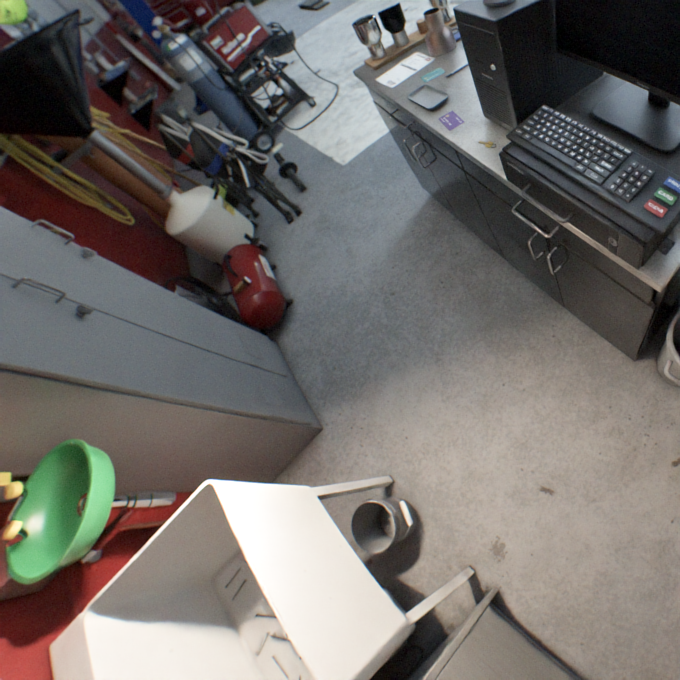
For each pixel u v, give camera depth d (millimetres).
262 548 450
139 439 567
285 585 423
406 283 1689
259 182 1612
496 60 762
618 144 765
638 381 1441
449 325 1573
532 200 767
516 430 1323
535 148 780
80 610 304
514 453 1270
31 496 319
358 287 1668
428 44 1207
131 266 1176
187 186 2133
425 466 1218
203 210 1356
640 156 755
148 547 378
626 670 803
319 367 1419
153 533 550
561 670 723
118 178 1198
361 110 2525
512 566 1019
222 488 479
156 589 403
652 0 597
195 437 723
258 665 442
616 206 703
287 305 1574
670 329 1131
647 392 1414
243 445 902
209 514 491
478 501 1155
